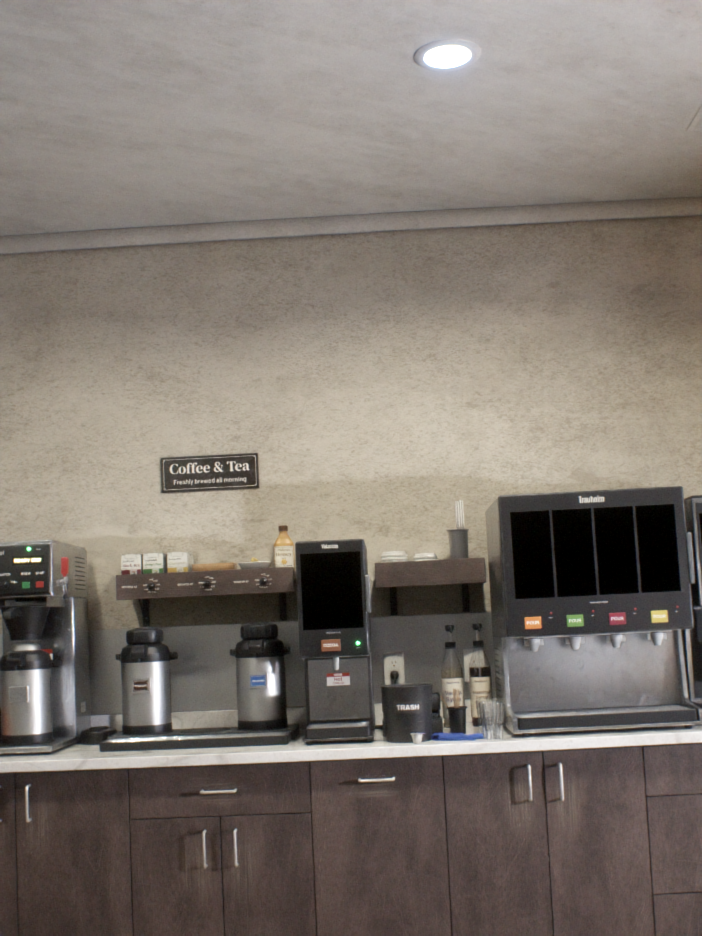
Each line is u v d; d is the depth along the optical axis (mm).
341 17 2937
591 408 4289
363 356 4343
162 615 4248
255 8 2873
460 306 4354
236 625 4233
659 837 3444
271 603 4240
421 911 3442
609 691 3767
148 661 3877
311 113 3495
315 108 3462
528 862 3449
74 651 3993
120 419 4344
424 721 3576
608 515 3635
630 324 4323
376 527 4261
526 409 4297
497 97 3442
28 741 3739
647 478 4250
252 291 4388
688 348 4304
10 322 4406
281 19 2933
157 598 4256
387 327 4353
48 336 4394
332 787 3496
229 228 4404
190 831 3494
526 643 3696
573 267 4358
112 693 4218
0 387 4376
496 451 4281
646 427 4273
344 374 4337
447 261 4377
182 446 4324
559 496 3648
